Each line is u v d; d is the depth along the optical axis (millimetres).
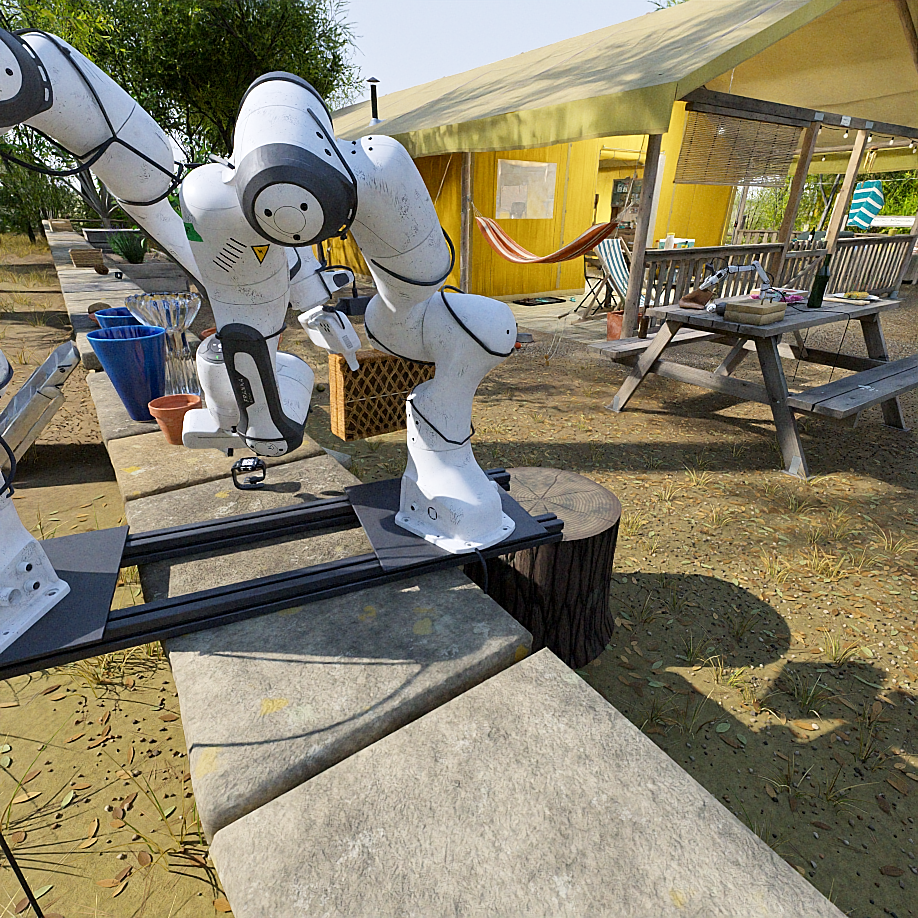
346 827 538
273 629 783
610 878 501
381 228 646
